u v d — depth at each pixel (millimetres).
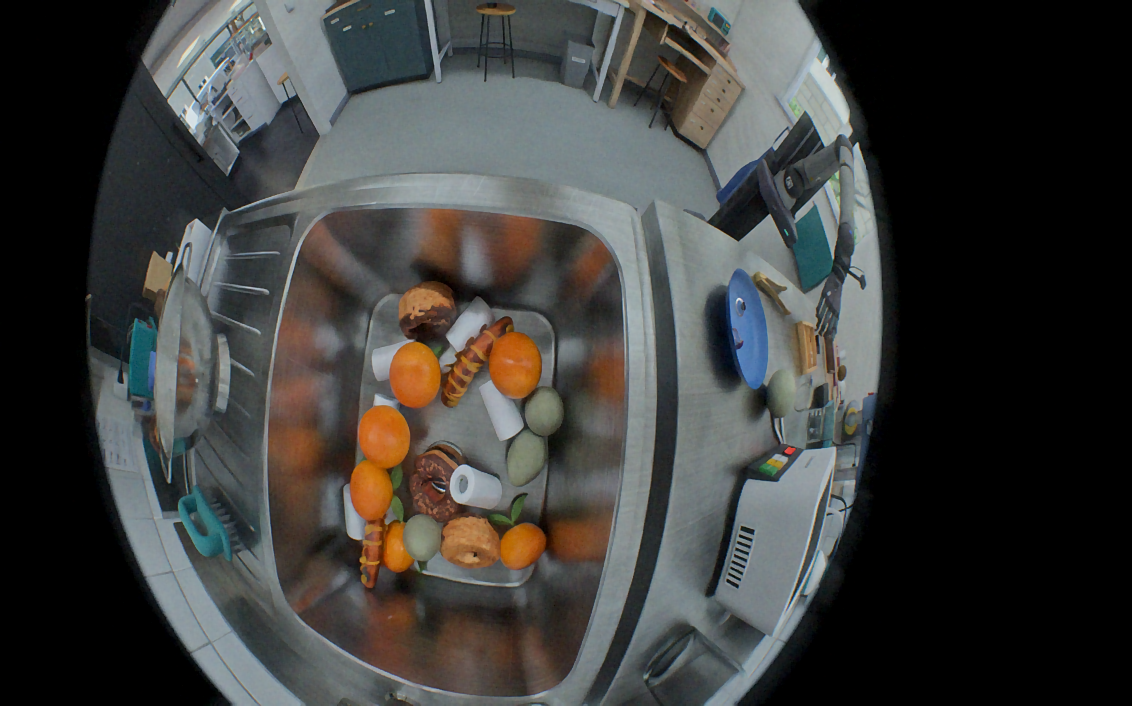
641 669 76
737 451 140
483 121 1465
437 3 1300
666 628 93
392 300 411
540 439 308
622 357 185
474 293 375
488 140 1411
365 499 239
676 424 162
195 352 109
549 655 136
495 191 219
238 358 190
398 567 241
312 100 1242
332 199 228
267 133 1816
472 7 1345
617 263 201
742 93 685
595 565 148
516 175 1327
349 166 1422
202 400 114
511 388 289
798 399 129
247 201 863
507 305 398
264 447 160
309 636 97
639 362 176
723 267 197
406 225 246
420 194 221
